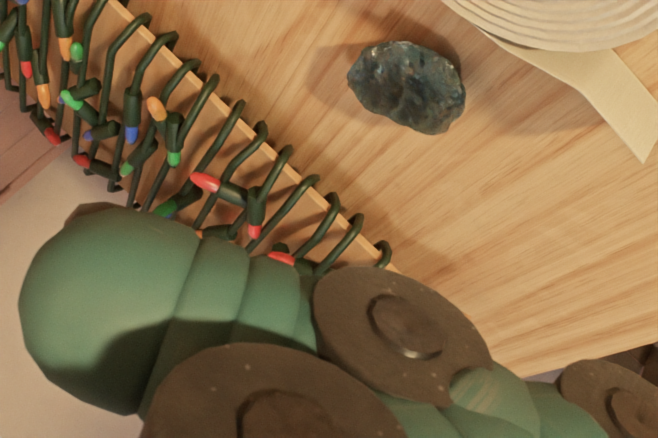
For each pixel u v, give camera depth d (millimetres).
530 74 184
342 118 246
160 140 300
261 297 56
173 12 263
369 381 52
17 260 1141
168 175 319
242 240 317
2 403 1063
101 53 279
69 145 1175
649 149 158
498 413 54
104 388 53
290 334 55
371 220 278
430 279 281
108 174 332
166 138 265
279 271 60
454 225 248
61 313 52
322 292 59
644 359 1392
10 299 1117
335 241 267
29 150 1039
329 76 235
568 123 187
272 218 265
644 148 158
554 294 240
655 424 61
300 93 251
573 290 232
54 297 53
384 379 53
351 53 221
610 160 186
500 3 151
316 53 231
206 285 55
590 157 190
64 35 260
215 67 272
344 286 61
